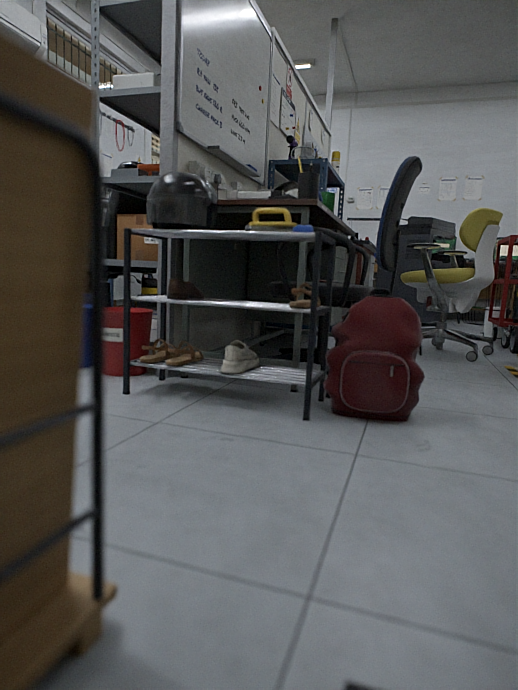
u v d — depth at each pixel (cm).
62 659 55.1
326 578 72.5
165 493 97.5
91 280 52.2
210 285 221.1
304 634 60.9
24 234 44.4
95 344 53.1
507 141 603.3
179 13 182.3
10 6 353.3
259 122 278.4
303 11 460.3
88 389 176.9
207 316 236.7
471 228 280.9
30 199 44.4
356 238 398.7
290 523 88.1
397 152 645.6
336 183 364.9
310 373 149.2
